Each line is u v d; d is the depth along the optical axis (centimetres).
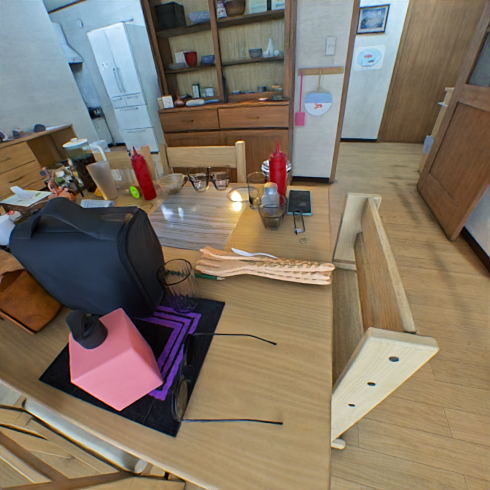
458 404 83.5
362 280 54.6
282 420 29.7
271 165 65.9
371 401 42.2
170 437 29.1
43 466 35.4
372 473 71.5
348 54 176.8
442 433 77.3
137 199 89.9
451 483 66.7
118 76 335.0
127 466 47.1
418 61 286.0
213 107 193.1
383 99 322.9
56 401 33.4
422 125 331.2
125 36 300.1
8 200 92.1
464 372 92.3
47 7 347.9
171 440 28.8
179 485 69.0
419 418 81.9
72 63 413.5
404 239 166.9
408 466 71.6
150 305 40.7
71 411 32.2
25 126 213.3
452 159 168.2
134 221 35.4
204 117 200.9
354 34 167.4
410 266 145.1
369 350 30.9
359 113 344.5
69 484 31.5
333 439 70.5
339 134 218.6
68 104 251.6
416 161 287.9
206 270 50.1
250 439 28.3
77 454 51.9
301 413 30.1
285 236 62.2
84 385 25.0
